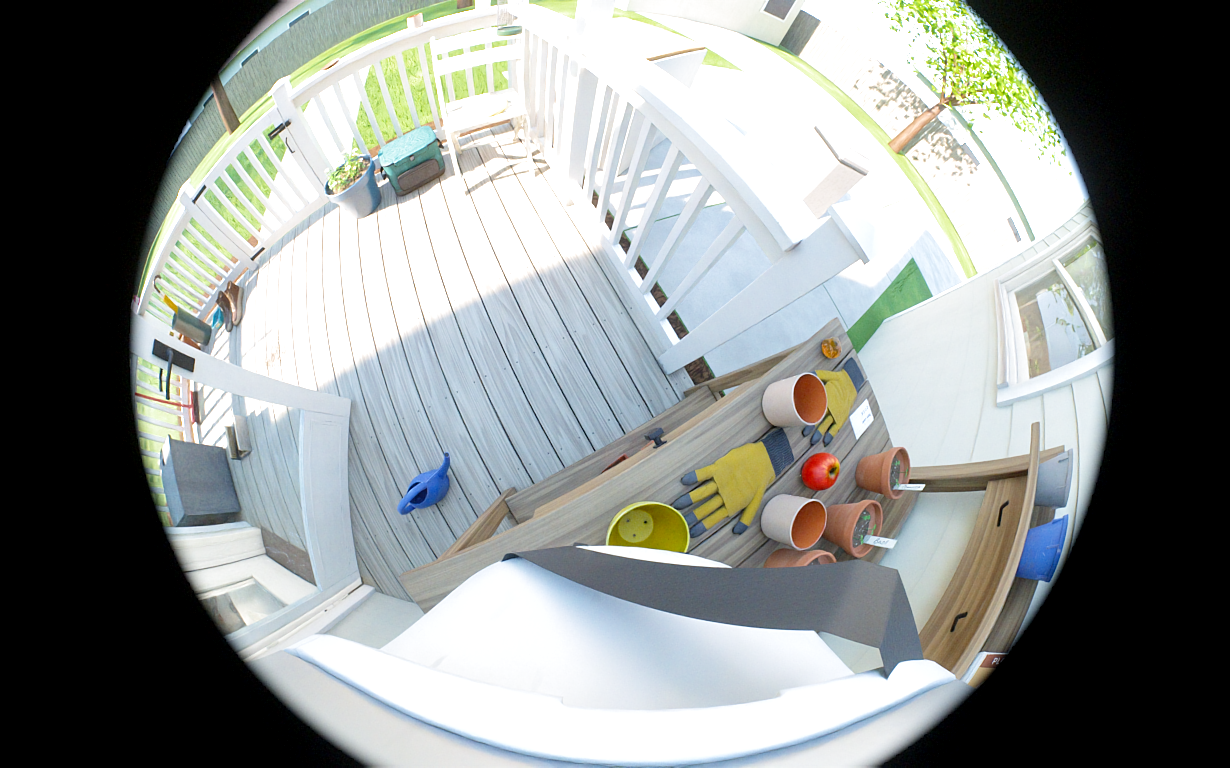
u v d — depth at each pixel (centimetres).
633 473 38.8
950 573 18.0
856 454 47.1
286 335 95.7
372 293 114.6
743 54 331.2
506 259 133.1
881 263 206.3
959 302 96.9
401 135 116.6
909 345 113.1
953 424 47.5
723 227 166.2
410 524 92.6
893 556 33.0
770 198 49.3
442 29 68.8
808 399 43.2
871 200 243.7
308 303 103.6
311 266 108.2
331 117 138.6
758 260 164.7
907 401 77.9
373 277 116.5
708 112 55.5
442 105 94.8
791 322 157.3
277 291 98.3
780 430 43.6
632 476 38.6
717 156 51.2
